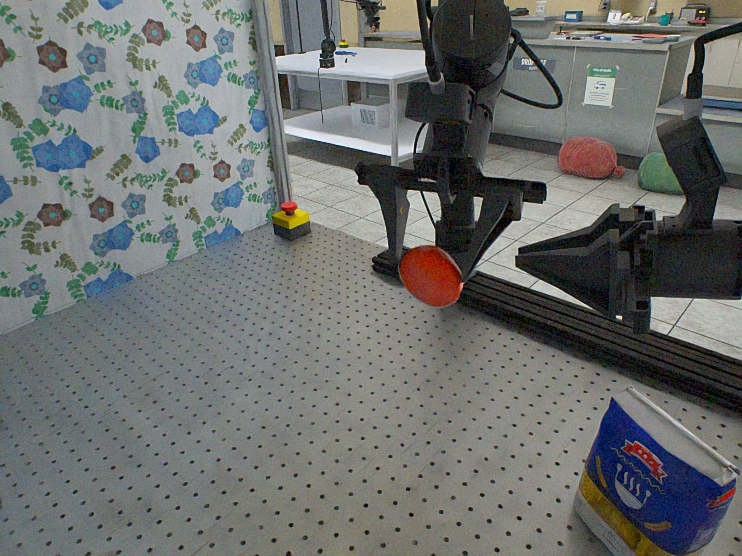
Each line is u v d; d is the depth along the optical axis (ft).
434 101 1.226
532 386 2.577
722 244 1.099
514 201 1.390
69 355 2.976
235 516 2.011
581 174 12.754
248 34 3.837
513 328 3.011
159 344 3.032
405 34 16.426
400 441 2.308
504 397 2.519
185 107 3.646
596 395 2.499
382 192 1.480
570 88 13.417
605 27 17.479
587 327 2.823
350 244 4.085
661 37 12.500
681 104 12.233
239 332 3.103
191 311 3.333
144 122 3.461
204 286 3.609
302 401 2.561
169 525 1.987
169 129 3.608
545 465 2.155
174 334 3.115
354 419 2.439
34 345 3.078
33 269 3.217
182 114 3.646
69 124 3.119
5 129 2.877
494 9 1.302
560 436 2.287
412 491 2.076
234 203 4.216
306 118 16.559
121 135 3.373
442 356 2.818
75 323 3.270
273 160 4.364
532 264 1.335
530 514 1.960
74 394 2.677
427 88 1.226
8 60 2.787
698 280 1.128
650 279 1.161
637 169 13.093
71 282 3.421
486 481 2.101
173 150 3.679
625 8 18.154
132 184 3.531
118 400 2.623
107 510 2.056
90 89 3.146
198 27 3.534
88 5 2.994
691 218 1.117
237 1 3.689
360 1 12.971
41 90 2.951
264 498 2.078
